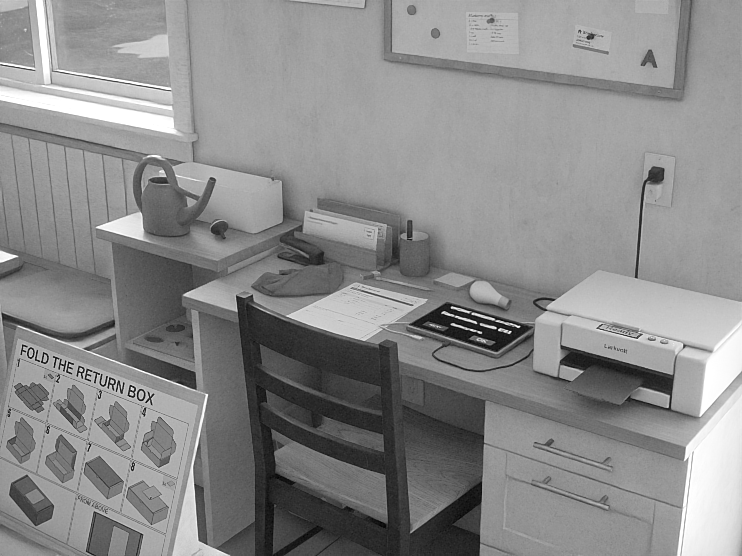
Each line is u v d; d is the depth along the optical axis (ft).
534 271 9.293
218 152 10.963
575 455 7.485
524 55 8.720
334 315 8.896
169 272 11.335
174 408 5.732
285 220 10.629
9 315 11.293
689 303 7.928
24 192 12.805
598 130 8.578
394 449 7.619
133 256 10.879
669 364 7.307
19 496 6.304
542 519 7.999
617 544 7.689
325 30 9.776
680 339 7.387
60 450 6.152
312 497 8.501
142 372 5.867
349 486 8.493
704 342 7.334
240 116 10.654
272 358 10.376
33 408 6.288
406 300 9.169
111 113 11.814
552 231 9.080
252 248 10.015
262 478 8.712
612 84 8.345
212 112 10.848
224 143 10.880
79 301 11.456
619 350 7.491
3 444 6.402
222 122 10.812
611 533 7.691
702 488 7.532
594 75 8.434
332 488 8.467
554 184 8.939
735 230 8.190
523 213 9.185
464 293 9.314
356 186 10.103
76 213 12.375
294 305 9.098
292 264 9.940
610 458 7.461
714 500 7.858
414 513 8.113
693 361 7.205
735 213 8.151
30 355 6.328
